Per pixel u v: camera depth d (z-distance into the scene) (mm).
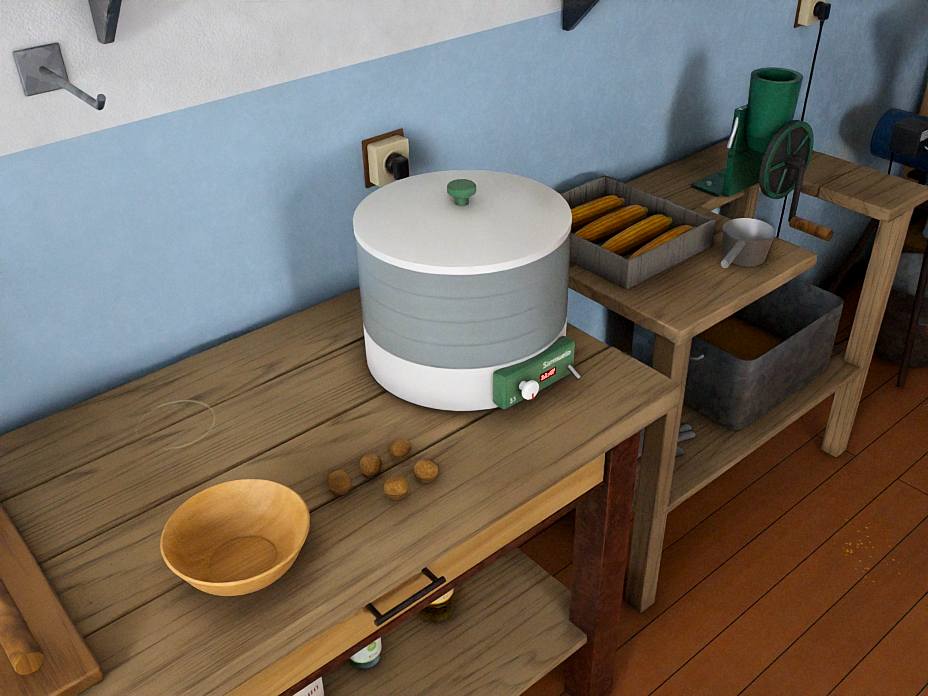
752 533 2268
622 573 1694
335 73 1524
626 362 1501
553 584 1862
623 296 1711
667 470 1850
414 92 1648
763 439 2105
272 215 1562
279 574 1090
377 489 1265
